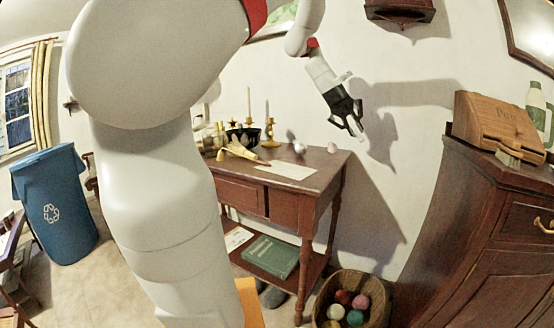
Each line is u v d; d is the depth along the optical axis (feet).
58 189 2.251
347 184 2.599
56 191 2.190
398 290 2.109
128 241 0.272
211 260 0.395
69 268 2.234
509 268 0.507
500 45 0.790
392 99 1.946
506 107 0.815
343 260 2.995
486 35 0.885
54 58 2.750
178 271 0.326
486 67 1.067
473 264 0.745
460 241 0.920
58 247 2.104
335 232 2.928
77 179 2.982
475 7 0.800
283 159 2.013
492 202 0.625
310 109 2.571
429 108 1.715
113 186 0.296
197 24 0.212
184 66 0.227
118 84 0.166
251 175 1.591
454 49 1.270
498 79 0.999
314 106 2.526
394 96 1.920
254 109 3.073
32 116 2.492
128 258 0.296
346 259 2.955
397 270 2.466
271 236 3.402
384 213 2.397
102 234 3.778
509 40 0.623
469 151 0.962
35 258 1.764
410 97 1.813
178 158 0.416
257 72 2.827
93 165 5.483
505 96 0.995
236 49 0.306
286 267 2.531
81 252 2.697
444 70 1.452
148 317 2.023
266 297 2.623
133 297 2.306
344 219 2.776
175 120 0.453
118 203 0.270
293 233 3.419
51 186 2.054
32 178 1.550
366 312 2.269
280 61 2.567
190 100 0.275
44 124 2.950
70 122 4.249
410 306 1.404
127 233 0.266
